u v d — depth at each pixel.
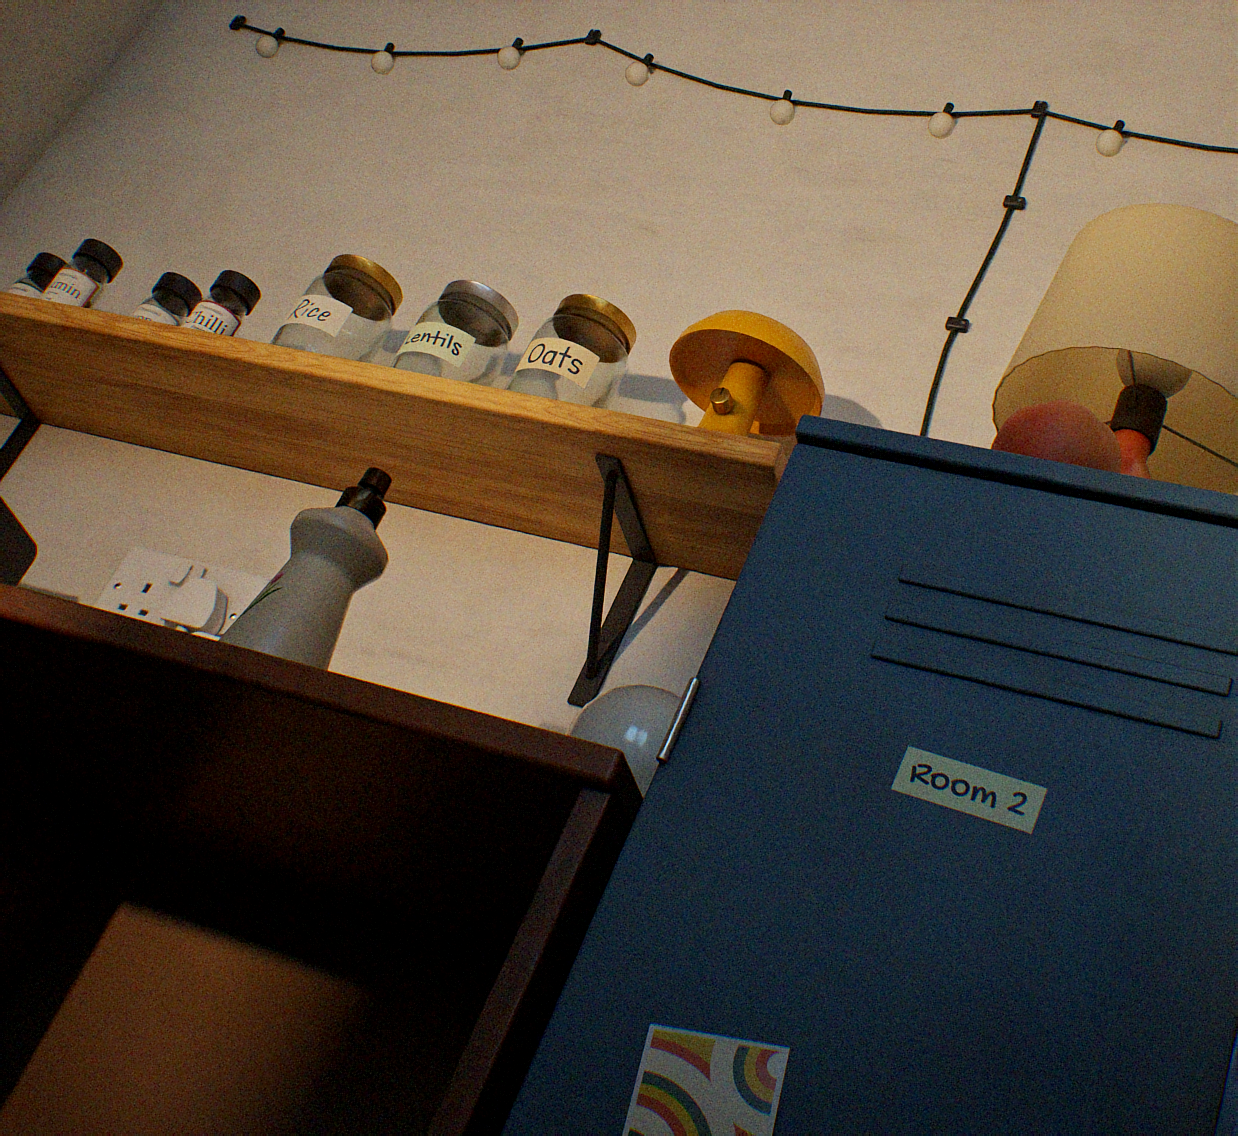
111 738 1.273
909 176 1.786
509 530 1.607
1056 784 0.969
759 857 0.975
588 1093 0.913
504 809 1.097
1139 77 1.811
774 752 1.013
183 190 1.984
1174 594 1.027
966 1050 0.891
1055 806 0.961
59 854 1.407
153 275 1.907
